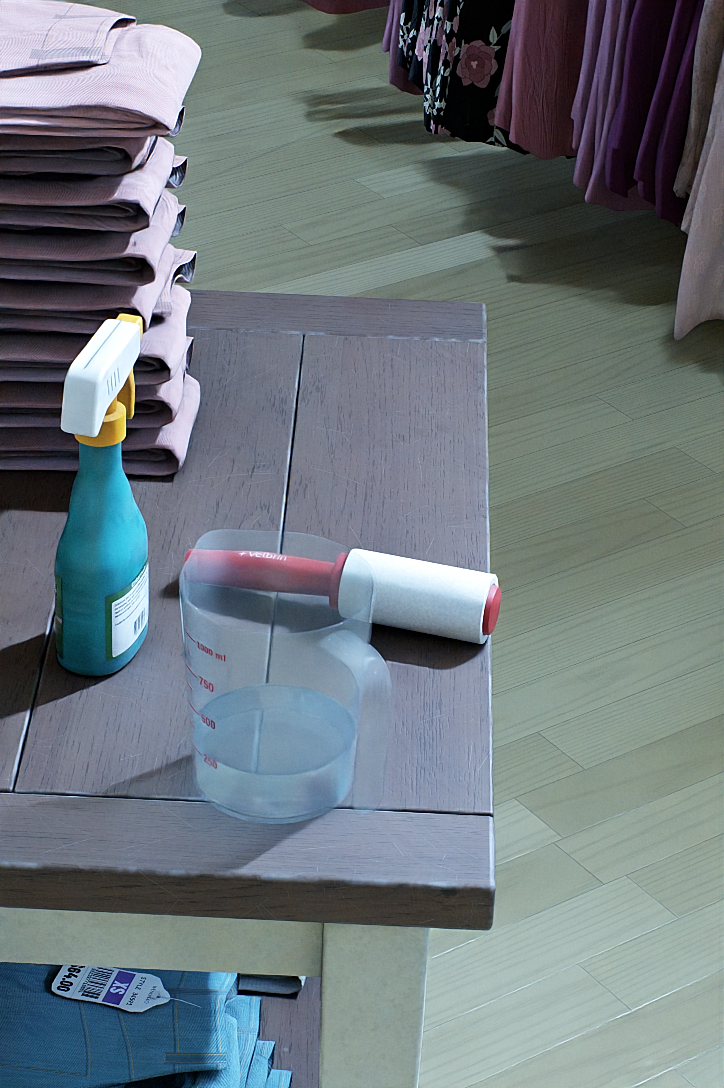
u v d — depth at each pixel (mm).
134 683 1862
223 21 4910
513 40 3868
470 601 1891
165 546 2013
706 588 3353
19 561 1988
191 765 1785
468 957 2747
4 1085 2018
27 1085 2018
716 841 2924
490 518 3475
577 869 2874
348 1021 1794
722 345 3906
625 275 4088
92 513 1818
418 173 4376
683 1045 2648
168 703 1844
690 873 2875
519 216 4252
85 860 1697
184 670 1878
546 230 4212
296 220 4209
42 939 1795
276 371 2251
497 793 2982
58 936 1793
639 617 3292
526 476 3569
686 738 3083
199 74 4694
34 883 1698
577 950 2763
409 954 1765
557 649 3226
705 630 3273
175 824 1731
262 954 1796
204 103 4587
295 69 4729
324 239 4155
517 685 3159
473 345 2304
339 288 4015
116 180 2001
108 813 1738
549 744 3063
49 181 2004
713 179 3484
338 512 2064
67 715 1827
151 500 2069
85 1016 2080
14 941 1797
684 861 2892
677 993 2713
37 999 2096
